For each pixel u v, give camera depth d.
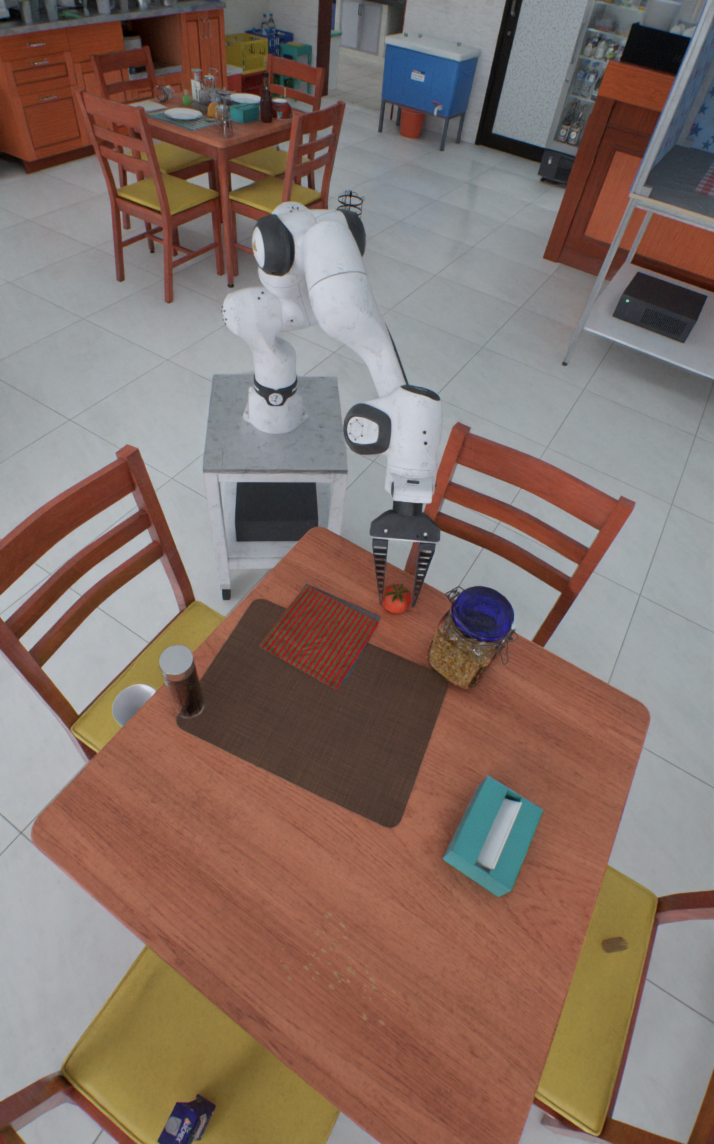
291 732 0.933
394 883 0.810
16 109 3.783
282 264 1.033
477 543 1.390
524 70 5.024
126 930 1.352
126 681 1.271
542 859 0.848
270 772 0.891
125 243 3.155
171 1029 0.908
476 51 4.944
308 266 0.982
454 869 0.829
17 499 2.160
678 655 2.004
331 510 1.663
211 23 4.706
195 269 3.419
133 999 0.925
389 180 4.700
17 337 2.817
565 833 0.875
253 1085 0.872
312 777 0.891
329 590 1.120
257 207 3.011
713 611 2.145
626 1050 0.963
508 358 3.122
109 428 2.458
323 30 5.711
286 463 1.535
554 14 4.665
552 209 4.653
